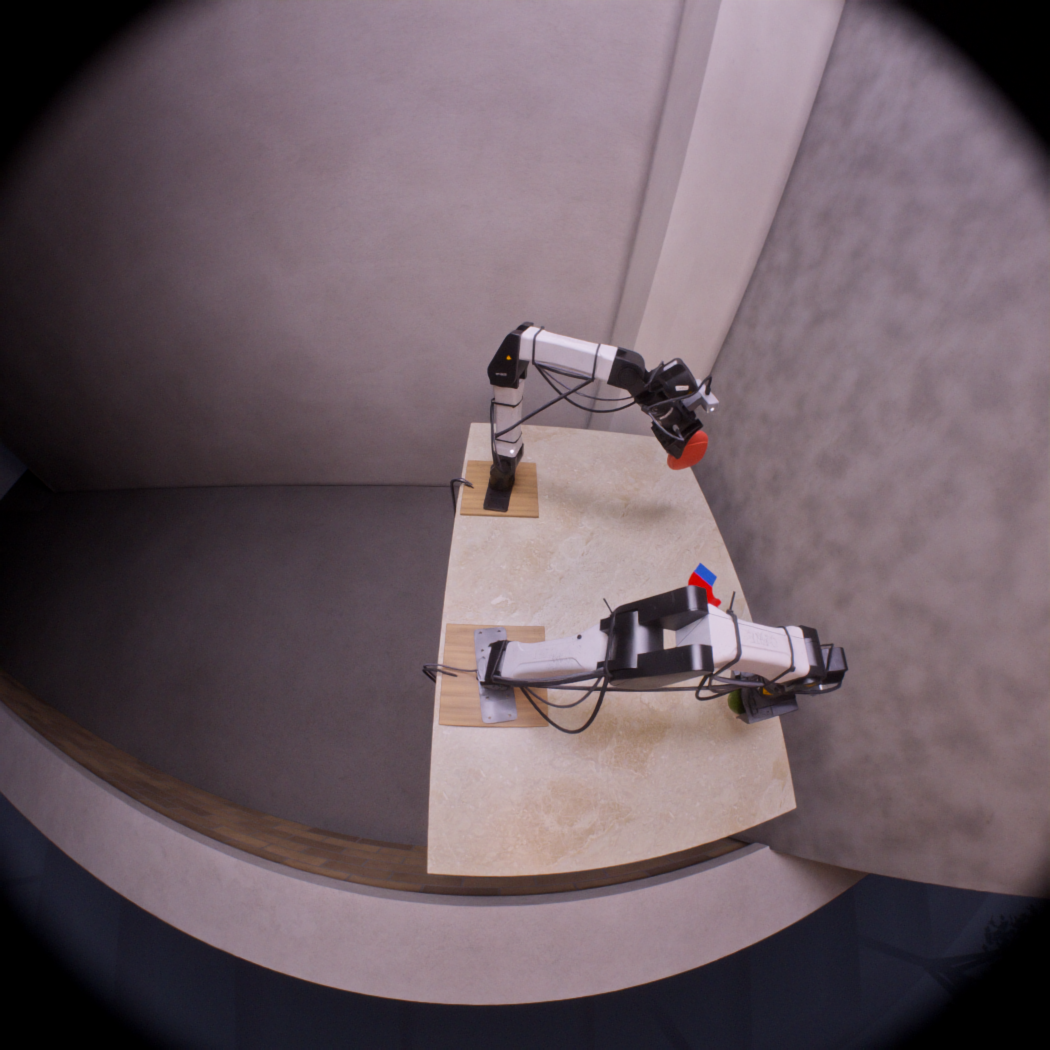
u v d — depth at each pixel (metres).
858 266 0.384
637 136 0.589
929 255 0.226
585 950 0.397
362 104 0.463
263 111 0.385
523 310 1.152
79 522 1.453
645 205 0.763
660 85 0.435
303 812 0.868
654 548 0.853
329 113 0.460
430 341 1.243
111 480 1.621
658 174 0.637
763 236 0.627
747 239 0.647
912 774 0.268
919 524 0.357
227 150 0.443
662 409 0.566
